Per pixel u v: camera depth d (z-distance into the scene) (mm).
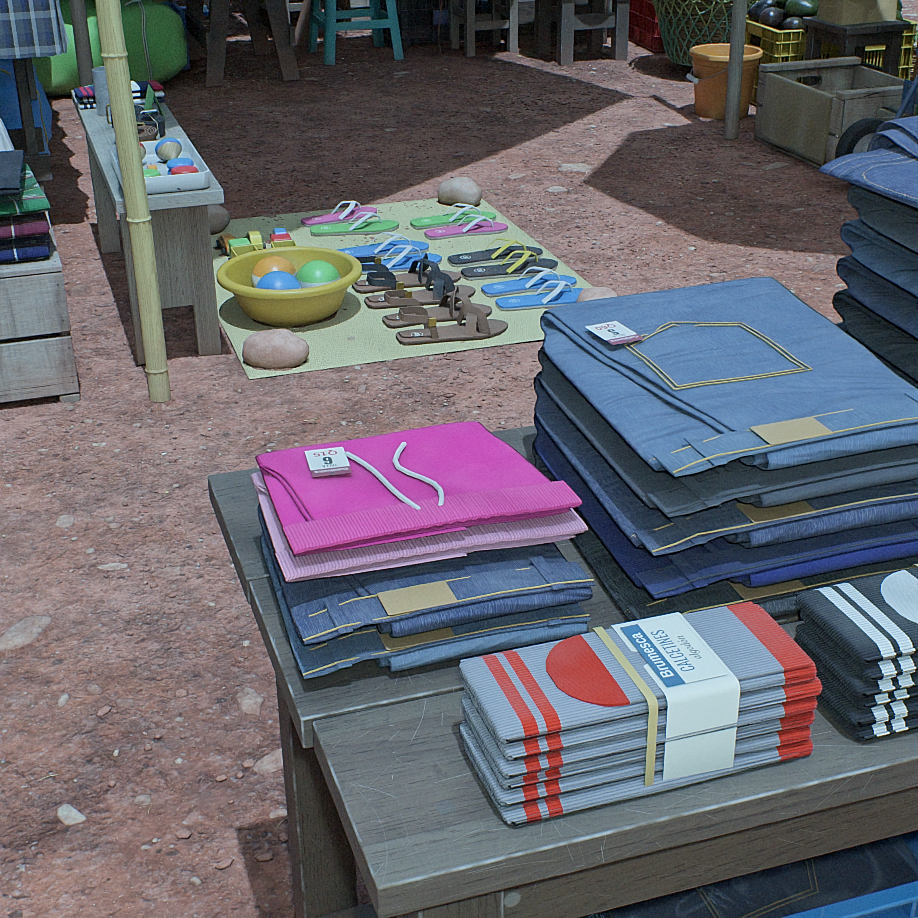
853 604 925
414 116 5120
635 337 1147
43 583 2215
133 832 1695
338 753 904
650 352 1126
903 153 1221
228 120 5095
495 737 831
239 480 1251
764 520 985
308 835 1360
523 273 3427
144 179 2656
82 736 1860
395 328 3186
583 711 828
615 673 856
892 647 884
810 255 3623
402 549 990
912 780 900
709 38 5433
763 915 1255
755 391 1049
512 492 1031
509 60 6061
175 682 1968
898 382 1078
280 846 1666
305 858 1371
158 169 2914
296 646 998
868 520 1007
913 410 1001
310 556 986
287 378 2944
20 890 1611
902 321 1173
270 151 4684
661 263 3579
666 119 5016
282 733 1349
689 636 889
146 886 1611
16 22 3539
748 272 3511
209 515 2410
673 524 997
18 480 2540
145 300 2739
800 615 950
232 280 3269
